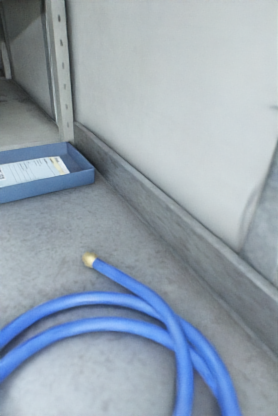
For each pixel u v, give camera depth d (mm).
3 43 1412
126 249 456
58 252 440
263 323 326
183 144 420
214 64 332
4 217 504
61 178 577
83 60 661
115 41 514
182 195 454
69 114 775
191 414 268
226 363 311
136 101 503
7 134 837
